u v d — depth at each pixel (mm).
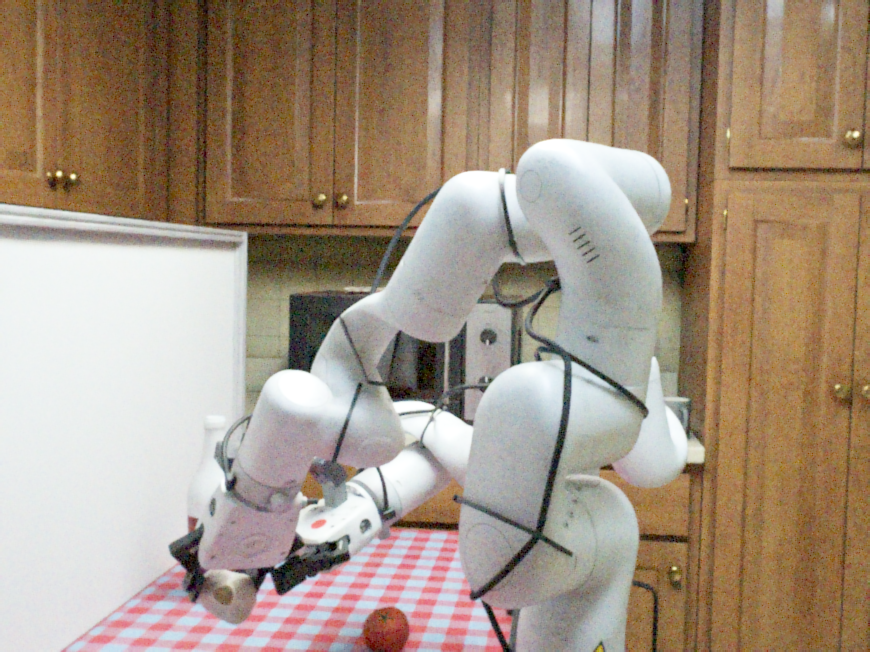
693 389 2512
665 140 2525
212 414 1926
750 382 2249
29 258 1252
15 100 1952
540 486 785
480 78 2595
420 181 2609
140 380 1593
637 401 844
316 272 2980
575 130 2551
